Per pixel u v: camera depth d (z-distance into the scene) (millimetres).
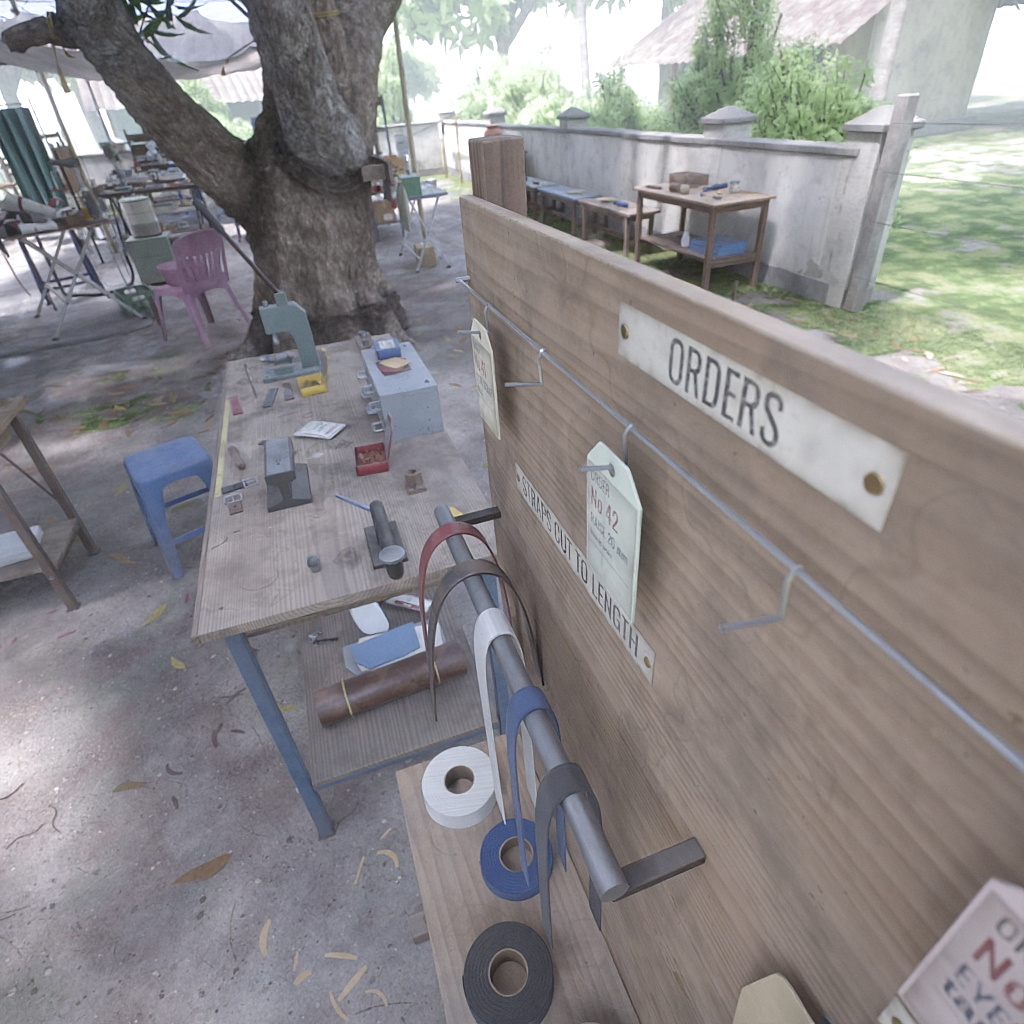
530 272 483
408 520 1337
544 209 8288
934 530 195
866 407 209
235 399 1953
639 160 6778
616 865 414
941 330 4194
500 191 597
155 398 4175
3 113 8840
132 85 3450
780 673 294
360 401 1882
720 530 314
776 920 359
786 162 4844
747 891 386
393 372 1681
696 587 352
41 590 2533
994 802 199
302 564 1235
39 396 4356
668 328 312
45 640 2285
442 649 1659
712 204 4779
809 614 263
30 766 1839
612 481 371
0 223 5537
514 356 578
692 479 303
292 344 4348
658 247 6796
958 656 198
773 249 5203
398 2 4545
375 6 4370
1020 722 183
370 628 1854
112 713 1982
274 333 2017
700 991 517
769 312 4753
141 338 5332
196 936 1427
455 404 3757
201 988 1342
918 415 191
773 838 339
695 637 369
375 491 1445
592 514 416
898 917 257
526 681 544
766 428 259
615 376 385
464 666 1655
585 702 638
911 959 255
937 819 223
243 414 1862
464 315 5235
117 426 3836
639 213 5862
